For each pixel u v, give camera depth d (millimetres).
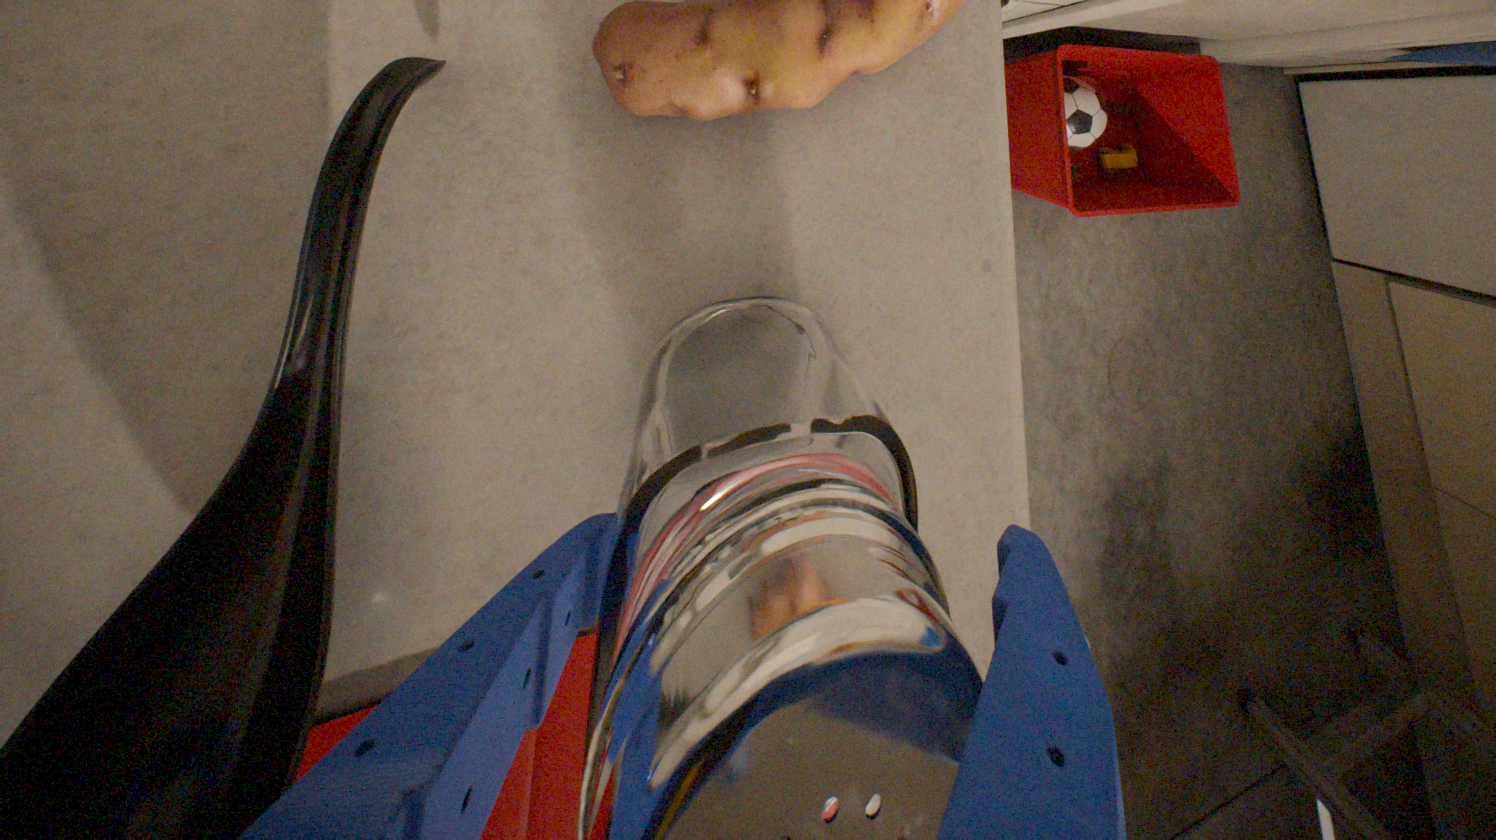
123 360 99
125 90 107
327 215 98
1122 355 1147
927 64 176
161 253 104
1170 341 1201
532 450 117
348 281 98
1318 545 1225
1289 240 1416
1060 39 1238
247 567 96
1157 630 1036
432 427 112
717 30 113
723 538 62
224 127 111
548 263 126
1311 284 1410
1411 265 1246
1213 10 862
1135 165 1196
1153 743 984
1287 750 975
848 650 51
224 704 89
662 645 56
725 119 148
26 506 91
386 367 112
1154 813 956
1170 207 982
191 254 105
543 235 127
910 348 153
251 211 109
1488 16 812
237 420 102
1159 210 971
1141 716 987
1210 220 1329
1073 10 700
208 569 92
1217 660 1068
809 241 149
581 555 69
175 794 83
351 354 110
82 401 96
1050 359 1082
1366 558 1269
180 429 99
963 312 161
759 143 150
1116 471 1080
